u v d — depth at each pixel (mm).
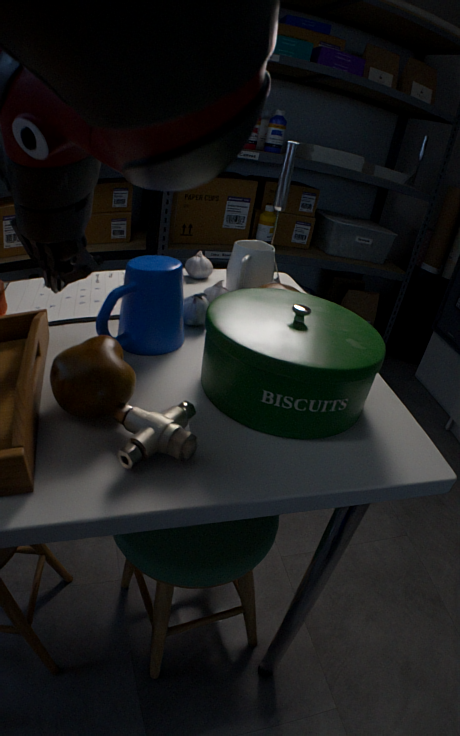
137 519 345
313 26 884
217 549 689
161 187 175
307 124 1421
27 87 125
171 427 369
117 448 385
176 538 687
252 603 907
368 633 1129
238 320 406
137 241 1464
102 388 366
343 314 468
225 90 92
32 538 323
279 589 1179
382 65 1036
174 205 1380
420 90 1102
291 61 891
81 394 364
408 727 960
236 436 422
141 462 378
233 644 1050
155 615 802
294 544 1289
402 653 1101
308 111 1364
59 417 401
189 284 676
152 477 369
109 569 1125
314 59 968
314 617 1138
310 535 1322
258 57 82
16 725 799
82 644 972
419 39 926
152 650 879
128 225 1388
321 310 462
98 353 367
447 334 1842
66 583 1070
